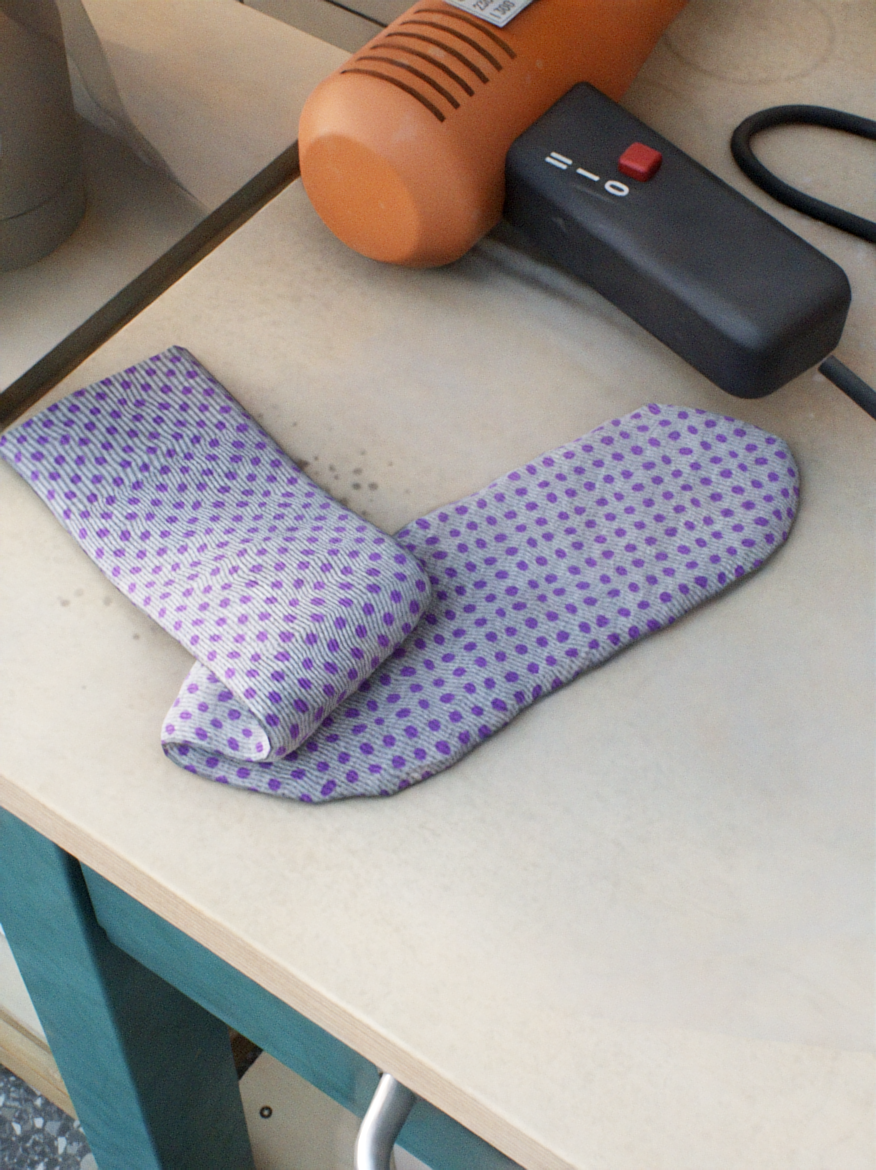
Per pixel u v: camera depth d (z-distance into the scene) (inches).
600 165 24.59
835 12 30.26
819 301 23.20
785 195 27.21
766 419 24.82
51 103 29.32
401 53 24.61
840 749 21.68
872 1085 19.21
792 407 24.96
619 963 20.00
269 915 20.30
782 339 22.95
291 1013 24.10
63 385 25.04
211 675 21.41
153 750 21.56
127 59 34.61
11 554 23.28
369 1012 19.63
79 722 21.78
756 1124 18.94
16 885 27.40
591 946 20.12
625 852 20.82
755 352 22.98
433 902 20.42
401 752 21.22
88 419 24.18
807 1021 19.63
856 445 24.56
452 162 24.24
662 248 23.65
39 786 21.25
